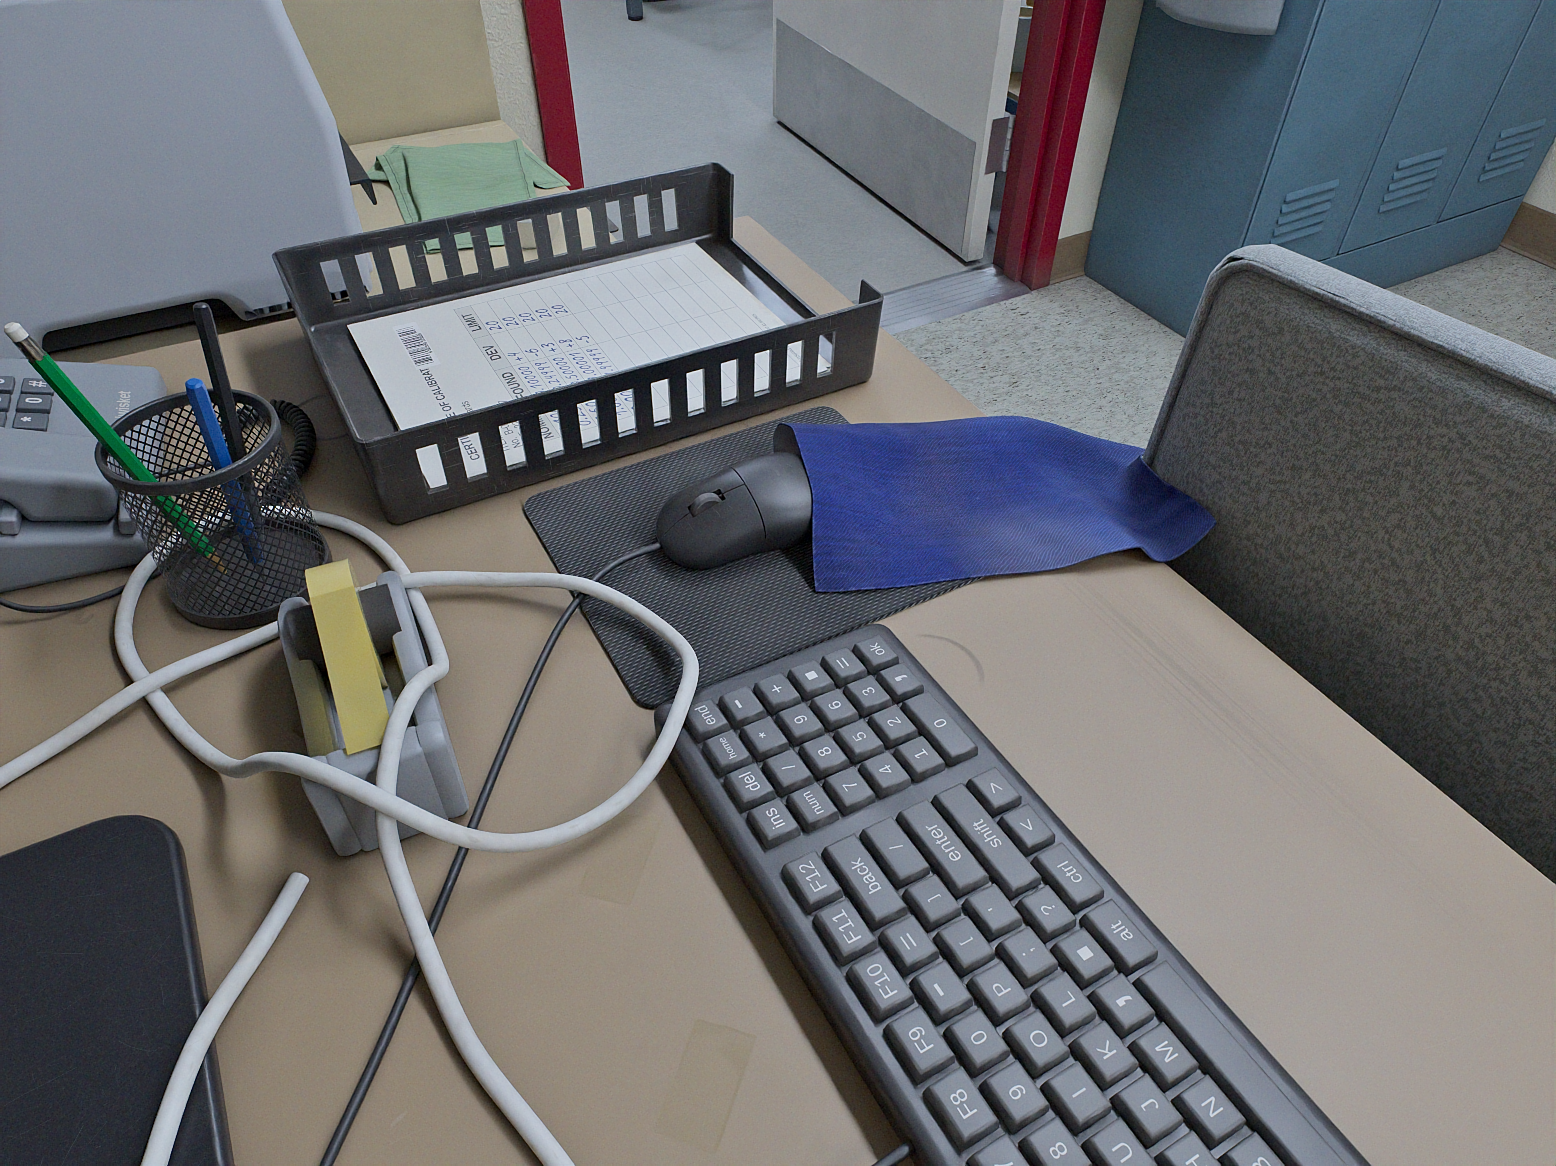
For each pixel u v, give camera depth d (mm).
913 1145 371
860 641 545
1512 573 499
